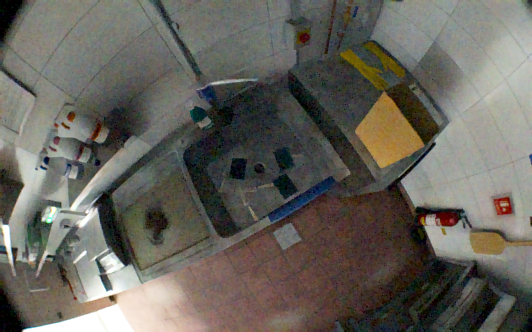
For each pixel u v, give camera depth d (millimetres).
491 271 442
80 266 701
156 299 1413
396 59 825
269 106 968
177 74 568
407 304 1054
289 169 1093
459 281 645
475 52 318
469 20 236
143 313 1339
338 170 786
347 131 718
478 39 257
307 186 1058
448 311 527
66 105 241
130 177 862
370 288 1340
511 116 259
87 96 346
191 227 767
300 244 1536
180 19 377
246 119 961
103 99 412
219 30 499
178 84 614
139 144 741
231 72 727
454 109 631
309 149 1027
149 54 417
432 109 720
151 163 871
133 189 846
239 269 1505
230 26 506
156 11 168
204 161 1084
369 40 939
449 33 394
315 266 1467
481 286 388
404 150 472
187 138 882
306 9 564
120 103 487
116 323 1224
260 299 1407
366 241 1484
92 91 351
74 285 636
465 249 790
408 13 529
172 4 312
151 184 844
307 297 1383
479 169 579
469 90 472
